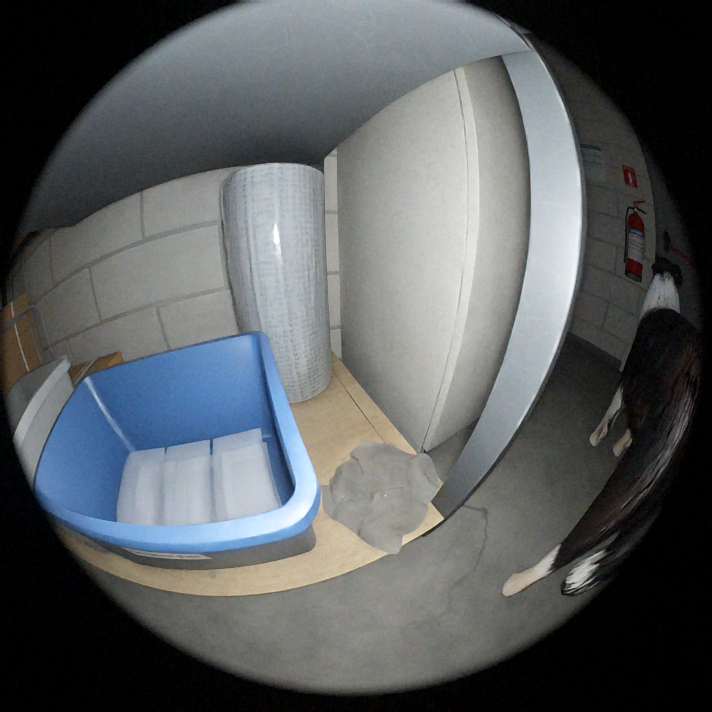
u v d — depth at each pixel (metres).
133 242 0.365
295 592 0.203
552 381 0.725
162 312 0.491
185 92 0.064
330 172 0.547
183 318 0.532
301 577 0.163
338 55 0.073
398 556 0.281
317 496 0.113
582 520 0.120
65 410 0.099
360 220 0.501
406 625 0.130
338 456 0.361
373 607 0.179
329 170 0.543
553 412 0.563
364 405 0.485
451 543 0.287
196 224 0.450
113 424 0.218
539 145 0.065
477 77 0.118
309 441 0.391
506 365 0.146
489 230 0.246
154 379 0.258
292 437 0.150
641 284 0.416
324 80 0.113
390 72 0.098
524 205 0.266
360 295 0.592
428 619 0.134
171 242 0.432
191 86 0.060
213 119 0.139
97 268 0.314
